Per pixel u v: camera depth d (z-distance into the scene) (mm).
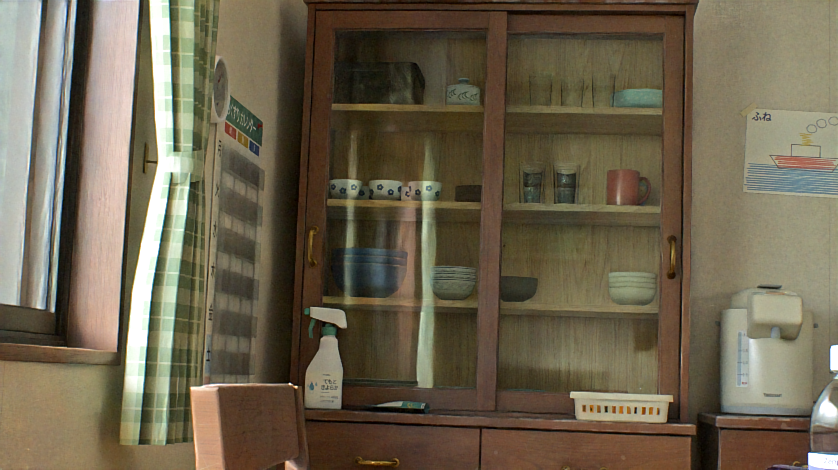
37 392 1757
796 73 3281
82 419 1922
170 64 2063
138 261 2030
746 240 3249
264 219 3014
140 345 1987
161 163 2093
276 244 3140
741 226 3254
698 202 3274
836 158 3244
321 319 2937
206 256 2550
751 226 3251
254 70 2888
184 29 2068
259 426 1484
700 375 3225
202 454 1256
